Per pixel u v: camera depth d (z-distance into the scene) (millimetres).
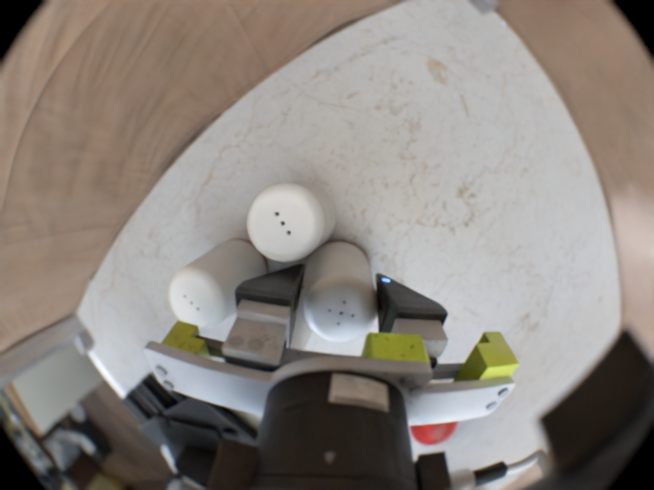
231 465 51
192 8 89
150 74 116
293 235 141
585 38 97
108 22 54
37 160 76
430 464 56
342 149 230
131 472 1508
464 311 251
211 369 82
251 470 51
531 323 253
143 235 244
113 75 91
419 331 104
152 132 173
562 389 274
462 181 232
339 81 220
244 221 241
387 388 75
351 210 238
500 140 224
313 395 68
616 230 223
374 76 219
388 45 213
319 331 149
